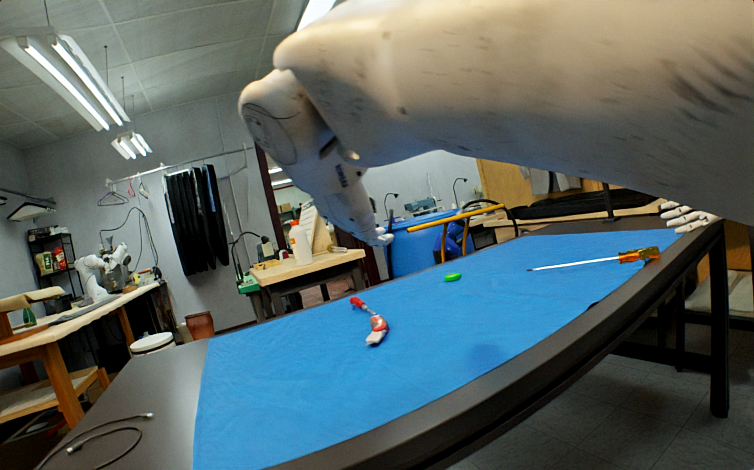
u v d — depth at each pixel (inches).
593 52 2.21
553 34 2.50
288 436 16.25
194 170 126.40
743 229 52.40
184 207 125.13
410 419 15.83
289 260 78.52
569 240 45.36
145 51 91.55
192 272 138.57
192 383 25.92
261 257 111.72
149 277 128.47
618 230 42.47
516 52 2.93
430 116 4.73
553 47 2.56
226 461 14.41
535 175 99.48
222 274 150.96
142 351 71.61
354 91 6.32
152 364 33.02
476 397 16.22
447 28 3.62
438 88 4.17
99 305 69.90
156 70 106.25
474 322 26.33
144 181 137.63
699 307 45.75
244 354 31.38
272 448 15.29
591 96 2.49
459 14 3.41
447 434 14.99
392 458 13.90
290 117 9.31
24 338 40.79
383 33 4.96
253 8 92.59
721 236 33.25
